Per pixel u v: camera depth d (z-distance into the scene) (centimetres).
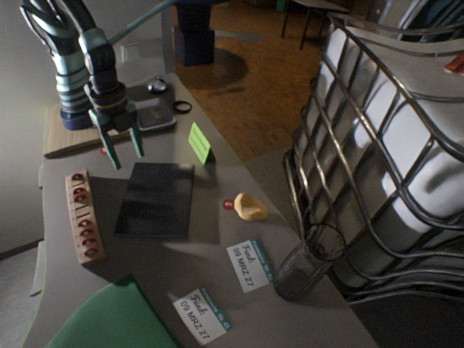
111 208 60.7
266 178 194.0
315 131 143.1
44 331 41.1
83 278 47.5
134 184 65.1
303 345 43.0
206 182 69.0
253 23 458.2
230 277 52.2
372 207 87.8
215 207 63.7
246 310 47.8
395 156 75.9
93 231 53.9
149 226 57.4
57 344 39.4
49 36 54.3
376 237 80.7
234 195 66.8
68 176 62.9
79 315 41.7
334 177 119.4
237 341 43.3
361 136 97.3
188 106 93.2
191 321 45.2
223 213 62.7
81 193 59.8
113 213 59.8
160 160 73.2
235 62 329.5
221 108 253.8
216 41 375.8
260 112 255.1
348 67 107.9
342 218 109.7
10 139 88.9
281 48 379.5
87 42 35.8
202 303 47.9
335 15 126.6
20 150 93.2
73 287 45.6
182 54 303.0
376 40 110.0
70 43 57.2
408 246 77.1
